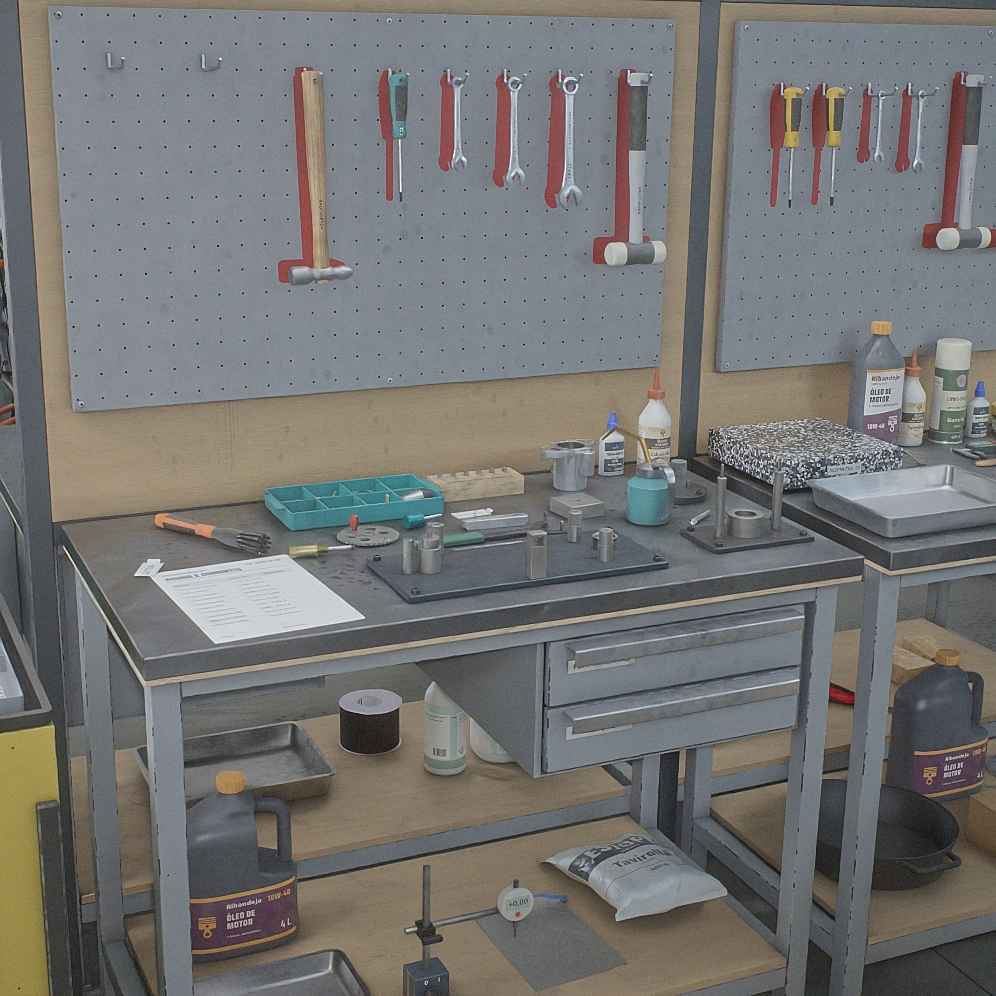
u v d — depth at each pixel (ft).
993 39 9.813
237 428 8.535
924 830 9.986
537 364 9.103
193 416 8.416
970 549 8.245
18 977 6.720
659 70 8.926
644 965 8.580
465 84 8.475
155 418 8.334
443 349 8.834
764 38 9.148
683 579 7.573
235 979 8.246
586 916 9.043
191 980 7.165
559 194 8.693
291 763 10.829
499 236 8.792
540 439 9.323
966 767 10.445
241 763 10.815
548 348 9.105
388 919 8.976
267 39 7.980
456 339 8.851
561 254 8.979
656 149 9.051
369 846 9.864
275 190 8.202
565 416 9.352
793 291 9.698
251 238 8.217
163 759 6.818
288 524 8.207
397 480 8.879
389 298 8.621
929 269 10.082
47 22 7.598
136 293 8.048
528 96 8.642
